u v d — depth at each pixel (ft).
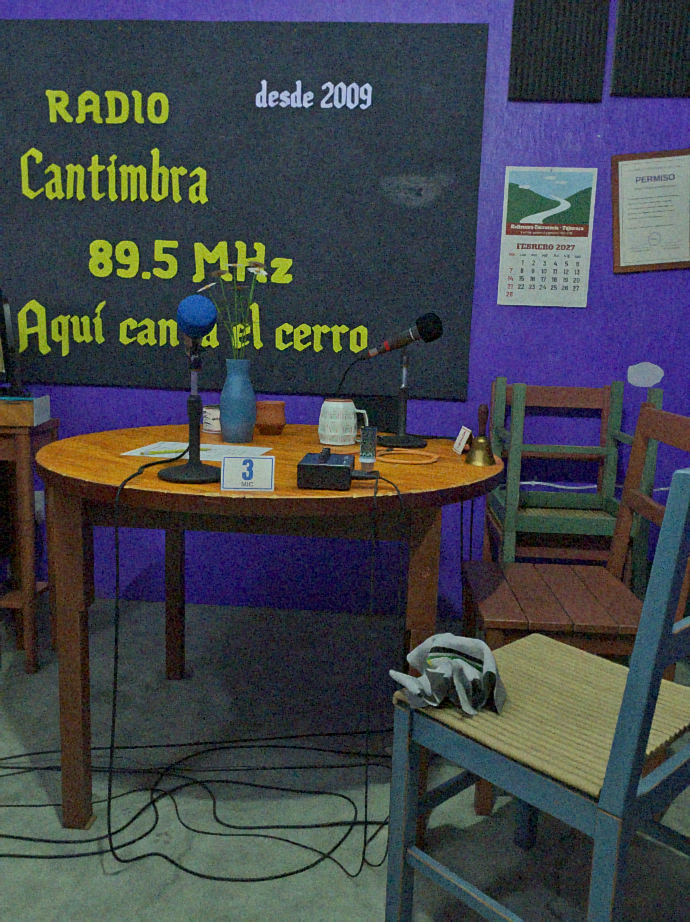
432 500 4.562
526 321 8.666
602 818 3.224
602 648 5.243
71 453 5.360
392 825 4.179
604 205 8.411
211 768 5.931
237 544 9.320
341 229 8.562
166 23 8.338
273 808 5.460
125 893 4.591
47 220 8.766
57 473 4.697
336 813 5.428
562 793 3.386
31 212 8.763
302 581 9.340
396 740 4.097
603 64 8.089
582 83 8.138
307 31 8.254
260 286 8.723
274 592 9.387
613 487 8.382
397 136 8.364
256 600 9.419
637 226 8.383
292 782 5.784
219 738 6.371
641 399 8.719
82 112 8.530
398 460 5.417
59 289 8.884
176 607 7.268
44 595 9.587
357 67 8.279
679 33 7.991
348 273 8.634
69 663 4.961
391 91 8.294
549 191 8.406
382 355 8.756
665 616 2.953
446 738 3.863
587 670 4.462
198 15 8.379
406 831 4.136
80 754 5.061
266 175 8.523
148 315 8.863
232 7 8.342
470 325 8.646
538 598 5.651
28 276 8.884
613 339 8.634
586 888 4.768
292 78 8.341
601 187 8.384
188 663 7.780
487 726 3.794
